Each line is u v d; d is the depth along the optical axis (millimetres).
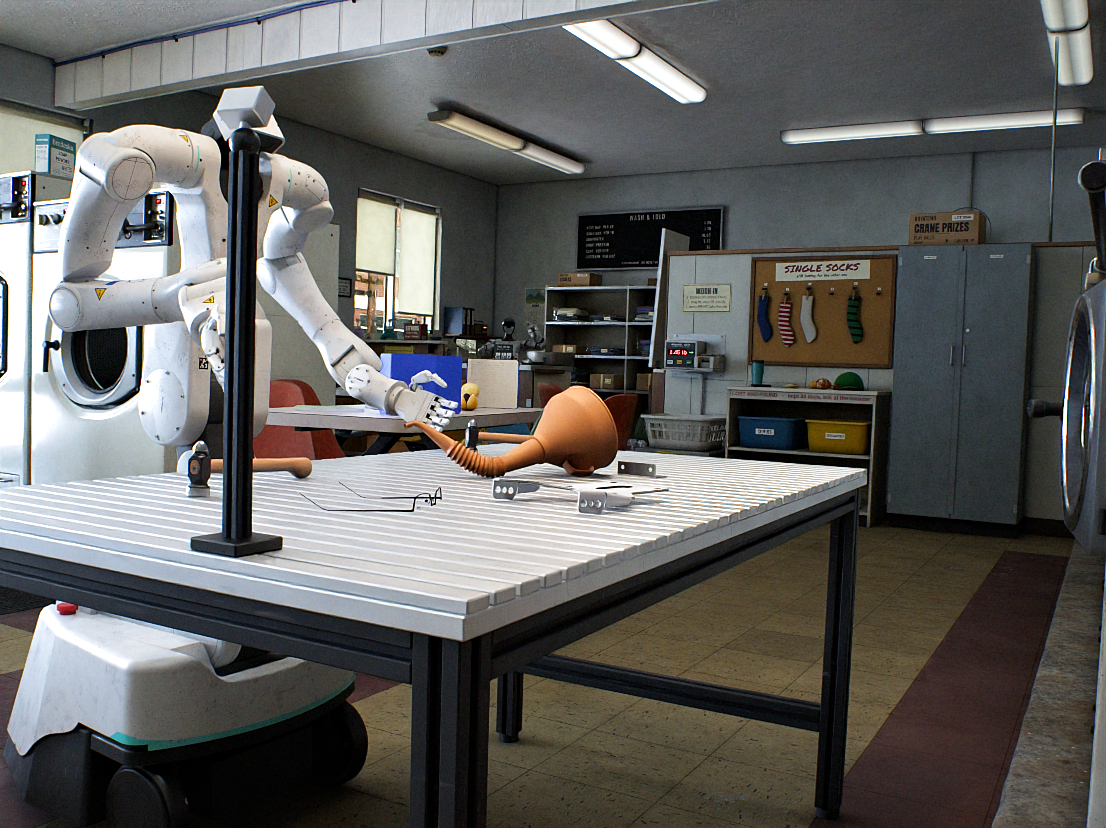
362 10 5516
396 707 2591
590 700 2700
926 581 4443
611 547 1005
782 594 4098
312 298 2253
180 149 1730
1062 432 1591
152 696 1657
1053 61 6368
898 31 6134
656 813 2008
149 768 1683
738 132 8918
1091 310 1350
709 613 3735
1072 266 5797
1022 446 5709
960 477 5820
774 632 3481
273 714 1809
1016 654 3264
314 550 936
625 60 6684
